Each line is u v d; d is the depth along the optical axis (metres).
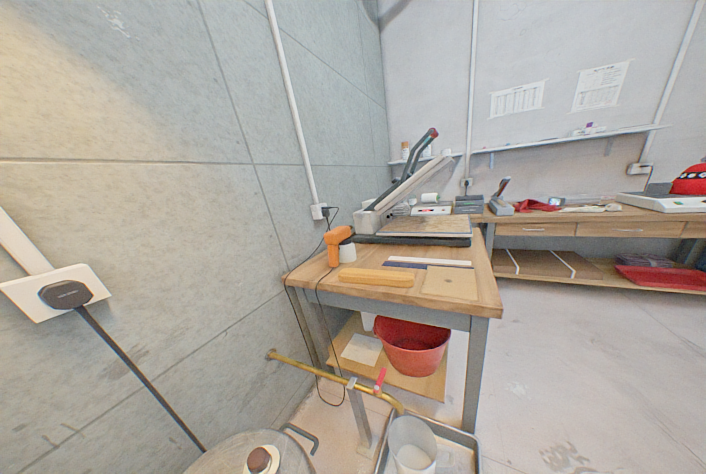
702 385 0.867
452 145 1.821
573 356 1.052
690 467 0.651
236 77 0.641
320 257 0.969
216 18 0.584
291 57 0.841
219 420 0.634
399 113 1.878
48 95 0.352
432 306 0.576
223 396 0.642
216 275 0.610
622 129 1.310
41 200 0.350
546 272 1.519
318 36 0.990
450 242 0.913
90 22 0.388
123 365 0.444
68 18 0.367
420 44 1.622
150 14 0.462
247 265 0.699
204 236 0.577
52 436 0.368
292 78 0.851
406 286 0.627
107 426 0.427
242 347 0.694
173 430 0.529
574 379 0.944
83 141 0.386
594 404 0.842
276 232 0.806
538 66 1.427
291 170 0.865
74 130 0.377
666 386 0.877
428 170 0.783
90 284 0.377
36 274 0.340
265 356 0.779
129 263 0.447
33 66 0.339
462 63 1.573
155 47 0.471
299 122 0.875
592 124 1.348
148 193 0.470
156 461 0.501
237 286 0.670
